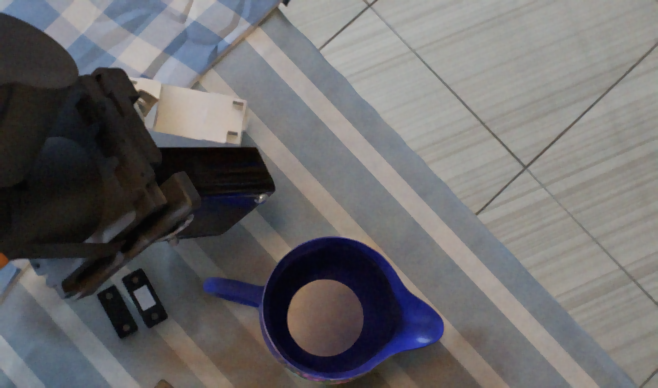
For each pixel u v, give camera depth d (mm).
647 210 1720
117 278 757
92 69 786
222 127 714
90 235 501
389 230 776
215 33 797
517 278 774
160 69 789
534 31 1770
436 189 784
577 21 1778
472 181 1713
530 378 760
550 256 1696
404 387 754
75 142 498
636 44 1776
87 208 485
